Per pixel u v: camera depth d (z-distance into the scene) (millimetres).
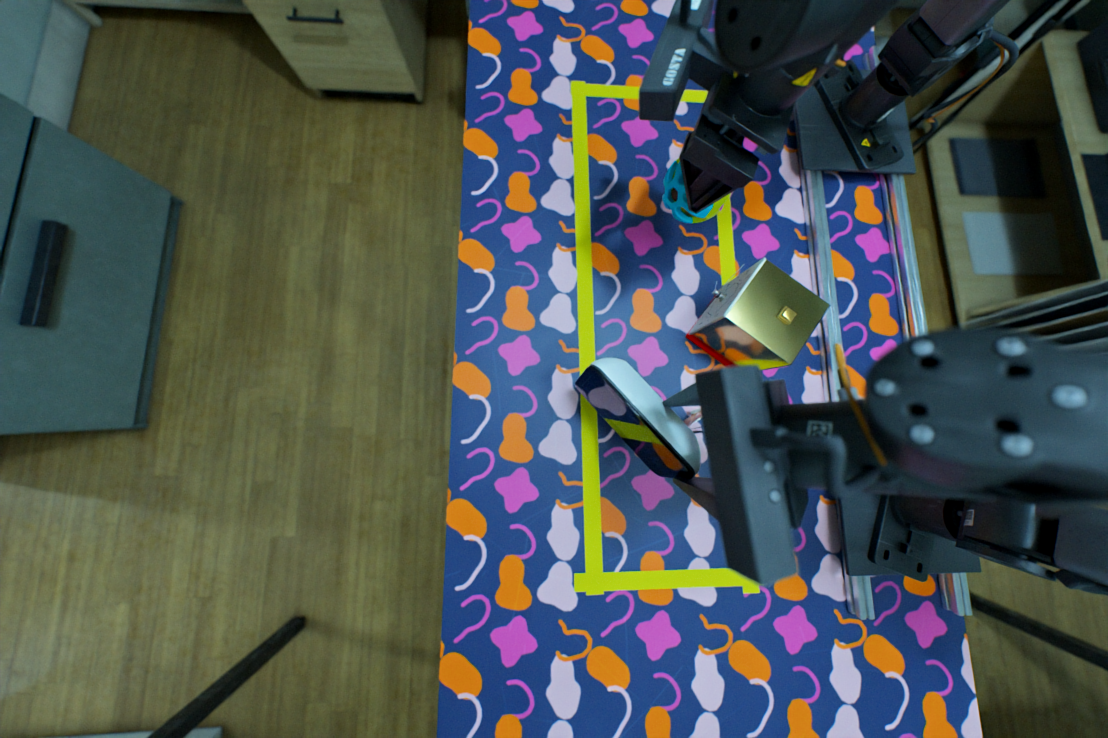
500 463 445
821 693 429
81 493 1099
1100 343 996
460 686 406
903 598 452
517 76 529
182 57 1336
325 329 1219
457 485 438
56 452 1111
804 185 524
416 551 1134
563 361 470
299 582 1100
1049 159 1436
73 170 946
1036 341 123
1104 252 990
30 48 1182
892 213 524
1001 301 1327
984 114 1397
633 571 436
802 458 216
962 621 452
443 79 1391
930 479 160
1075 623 1230
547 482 446
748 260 508
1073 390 113
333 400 1186
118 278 1045
